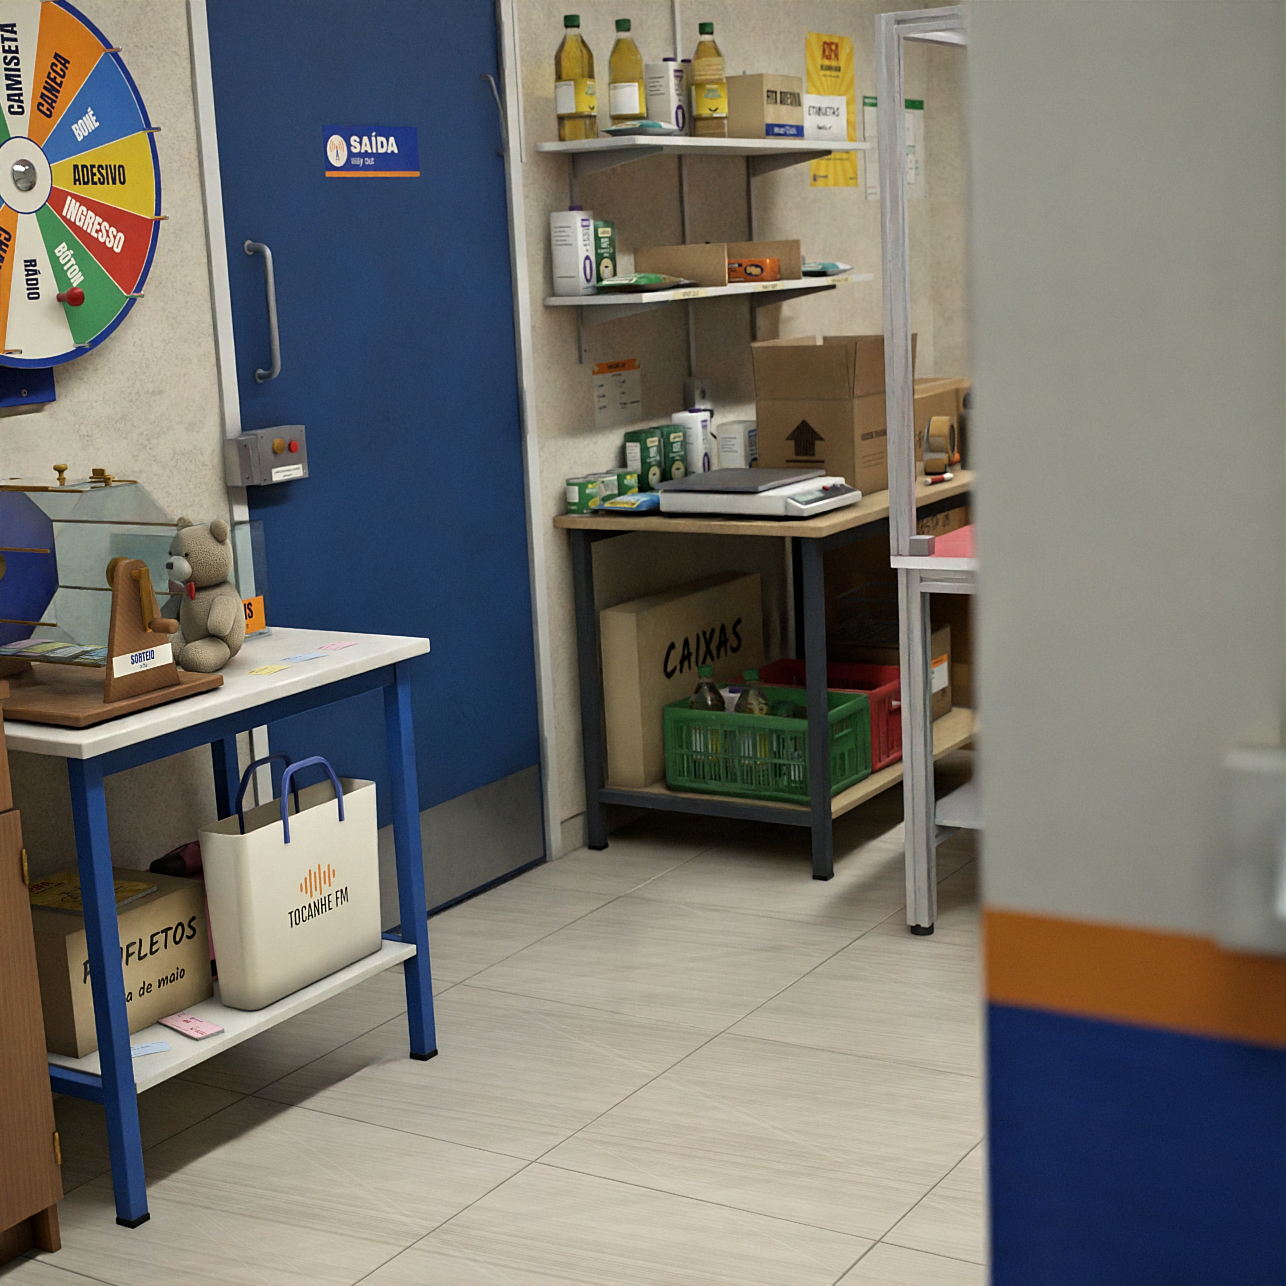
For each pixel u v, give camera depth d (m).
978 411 0.808
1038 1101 0.850
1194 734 0.786
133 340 3.655
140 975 3.295
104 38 3.463
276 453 3.918
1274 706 0.767
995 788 0.834
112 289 3.513
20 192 3.333
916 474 5.120
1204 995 0.803
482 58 4.467
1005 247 0.789
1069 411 0.788
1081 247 0.774
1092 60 0.758
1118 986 0.822
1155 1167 0.828
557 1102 3.489
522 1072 3.624
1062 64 0.764
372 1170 3.263
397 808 3.616
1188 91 0.742
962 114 6.326
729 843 4.933
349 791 3.622
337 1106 3.518
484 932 4.379
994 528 0.813
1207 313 0.753
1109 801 0.809
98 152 3.468
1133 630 0.791
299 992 3.440
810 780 4.579
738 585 5.212
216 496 3.855
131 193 3.536
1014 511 0.808
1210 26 0.733
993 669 0.825
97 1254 3.027
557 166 4.726
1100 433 0.783
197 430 3.803
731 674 5.209
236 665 3.425
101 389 3.599
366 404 4.207
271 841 3.352
